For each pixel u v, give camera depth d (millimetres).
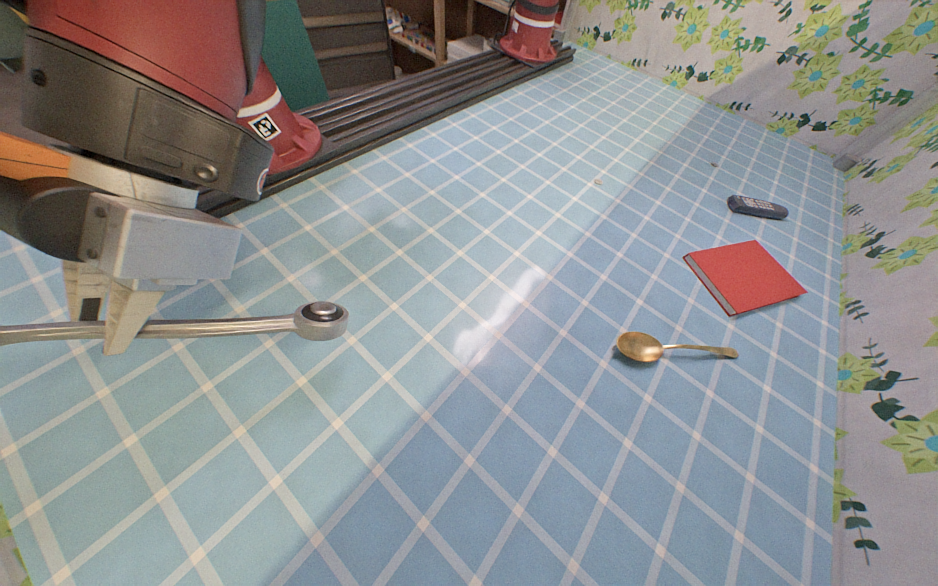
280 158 490
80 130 145
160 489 287
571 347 433
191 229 172
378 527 294
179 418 321
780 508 353
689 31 950
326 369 369
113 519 272
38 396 314
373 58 1555
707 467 368
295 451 319
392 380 373
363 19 1401
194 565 263
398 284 452
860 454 375
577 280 505
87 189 149
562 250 539
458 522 305
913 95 759
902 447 345
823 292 574
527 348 423
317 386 357
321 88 1123
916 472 321
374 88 690
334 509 297
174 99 162
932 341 392
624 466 355
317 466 314
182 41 155
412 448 335
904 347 416
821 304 555
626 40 1070
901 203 603
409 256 484
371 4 1379
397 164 610
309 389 354
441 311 436
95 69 141
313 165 547
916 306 440
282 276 432
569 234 565
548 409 380
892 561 293
